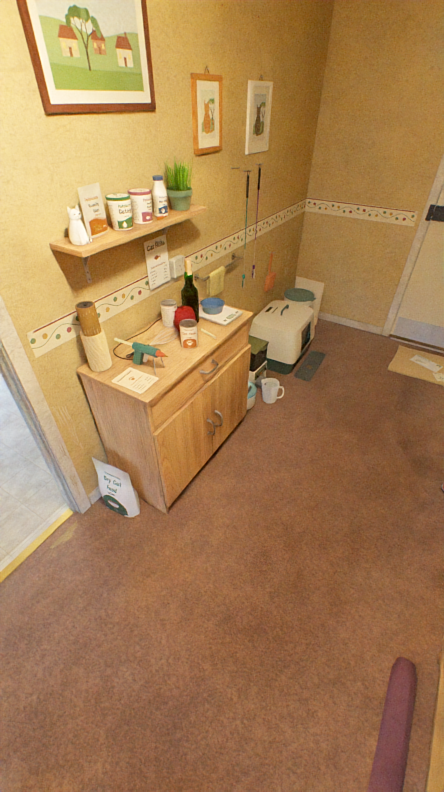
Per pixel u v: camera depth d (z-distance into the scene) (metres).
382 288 2.952
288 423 2.300
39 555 1.631
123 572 1.575
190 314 1.558
